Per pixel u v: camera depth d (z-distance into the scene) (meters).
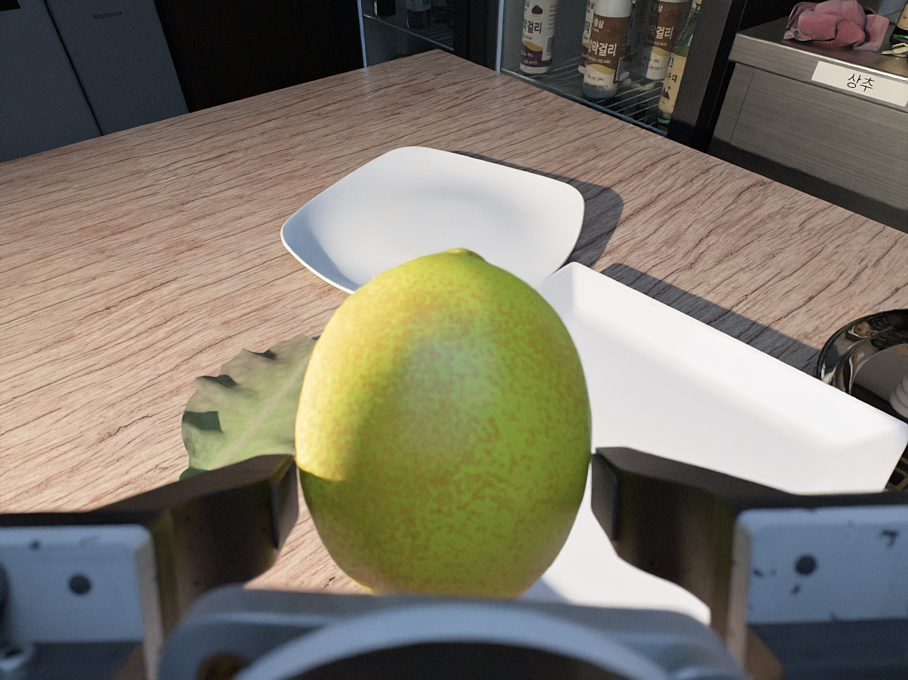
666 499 0.117
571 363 0.135
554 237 0.544
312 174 0.658
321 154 0.695
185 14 1.836
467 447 0.114
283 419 0.394
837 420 0.368
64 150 0.706
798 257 0.539
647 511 0.120
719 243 0.556
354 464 0.118
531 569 0.125
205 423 0.390
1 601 0.068
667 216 0.592
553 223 0.561
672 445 0.368
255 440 0.381
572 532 0.325
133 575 0.069
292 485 0.139
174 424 0.395
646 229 0.574
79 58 1.758
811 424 0.372
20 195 0.625
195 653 0.051
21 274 0.520
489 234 0.550
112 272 0.522
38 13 1.491
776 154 0.860
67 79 1.608
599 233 0.568
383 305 0.130
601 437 0.374
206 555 0.114
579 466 0.130
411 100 0.820
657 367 0.420
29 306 0.487
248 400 0.405
